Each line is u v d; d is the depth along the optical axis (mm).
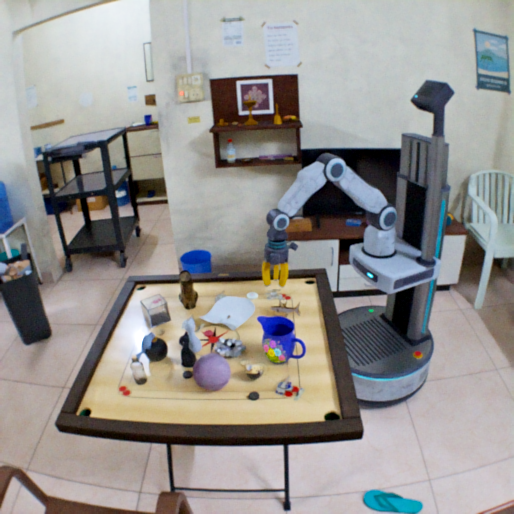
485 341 2118
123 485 1452
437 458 1471
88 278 3110
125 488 1438
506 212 2576
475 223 2602
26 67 4045
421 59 2255
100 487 1429
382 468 1480
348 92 2393
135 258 3383
